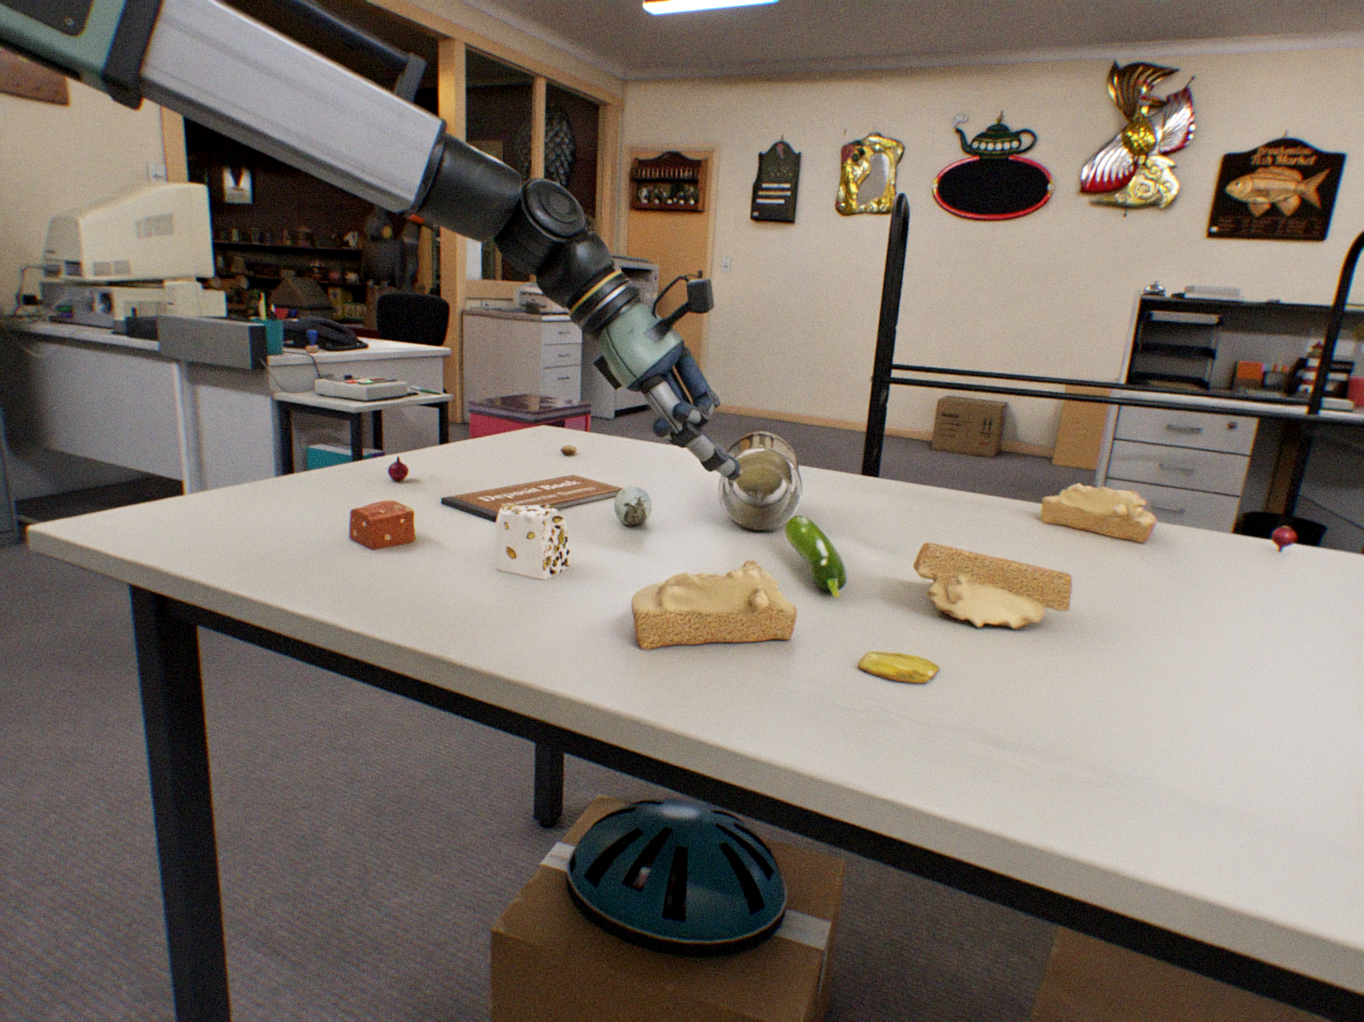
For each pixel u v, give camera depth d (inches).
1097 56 206.88
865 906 55.32
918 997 48.39
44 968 46.34
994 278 227.28
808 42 219.12
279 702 75.66
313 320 102.61
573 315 27.24
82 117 130.77
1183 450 115.02
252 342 89.63
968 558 27.00
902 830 17.50
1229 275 204.07
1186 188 204.43
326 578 27.36
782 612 24.55
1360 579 35.13
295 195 333.27
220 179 349.98
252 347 89.73
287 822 59.67
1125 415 117.28
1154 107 202.49
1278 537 38.09
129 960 47.24
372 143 23.07
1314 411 92.25
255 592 25.82
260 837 57.94
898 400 245.02
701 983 36.72
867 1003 47.74
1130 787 18.45
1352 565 37.15
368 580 27.43
